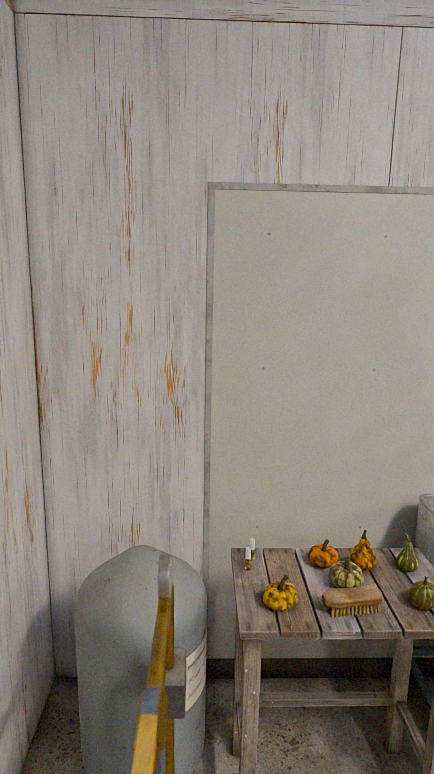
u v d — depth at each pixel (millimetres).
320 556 1535
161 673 883
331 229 1694
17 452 1603
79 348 1759
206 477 1877
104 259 1695
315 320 1761
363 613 1342
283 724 1871
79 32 1544
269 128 1620
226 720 1883
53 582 1958
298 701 1710
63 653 2030
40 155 1618
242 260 1708
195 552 1947
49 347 1755
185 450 1854
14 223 1554
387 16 1559
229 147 1629
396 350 1793
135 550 1495
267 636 1274
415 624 1308
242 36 1559
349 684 2060
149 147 1622
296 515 1924
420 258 1724
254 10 1545
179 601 1400
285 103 1605
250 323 1756
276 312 1750
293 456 1870
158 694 794
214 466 1870
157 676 872
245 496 1901
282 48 1570
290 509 1918
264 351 1780
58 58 1558
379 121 1625
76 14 1534
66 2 1525
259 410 1827
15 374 1578
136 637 1318
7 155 1493
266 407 1825
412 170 1661
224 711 1922
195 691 1460
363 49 1577
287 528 1935
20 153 1598
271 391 1813
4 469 1498
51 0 1523
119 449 1846
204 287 1725
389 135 1635
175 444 1848
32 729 1781
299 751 1766
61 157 1621
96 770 1451
